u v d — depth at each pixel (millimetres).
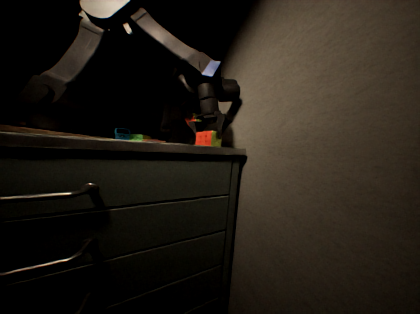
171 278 263
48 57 668
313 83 174
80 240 195
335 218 145
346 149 139
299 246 181
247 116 317
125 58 799
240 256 315
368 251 120
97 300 213
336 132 148
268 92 253
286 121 211
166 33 271
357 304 125
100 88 764
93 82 276
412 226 100
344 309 134
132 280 232
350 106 137
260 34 286
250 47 320
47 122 240
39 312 184
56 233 183
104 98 776
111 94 788
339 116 146
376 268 115
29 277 180
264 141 257
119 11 235
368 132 124
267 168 246
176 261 263
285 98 215
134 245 227
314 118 171
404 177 104
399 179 106
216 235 298
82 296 201
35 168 168
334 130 150
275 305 213
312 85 175
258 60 288
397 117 109
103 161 197
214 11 625
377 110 120
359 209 127
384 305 110
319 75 168
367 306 119
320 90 166
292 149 199
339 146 145
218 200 290
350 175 135
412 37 104
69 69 241
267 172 245
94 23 236
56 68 235
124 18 252
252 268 271
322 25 167
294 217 190
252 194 284
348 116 139
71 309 199
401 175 106
